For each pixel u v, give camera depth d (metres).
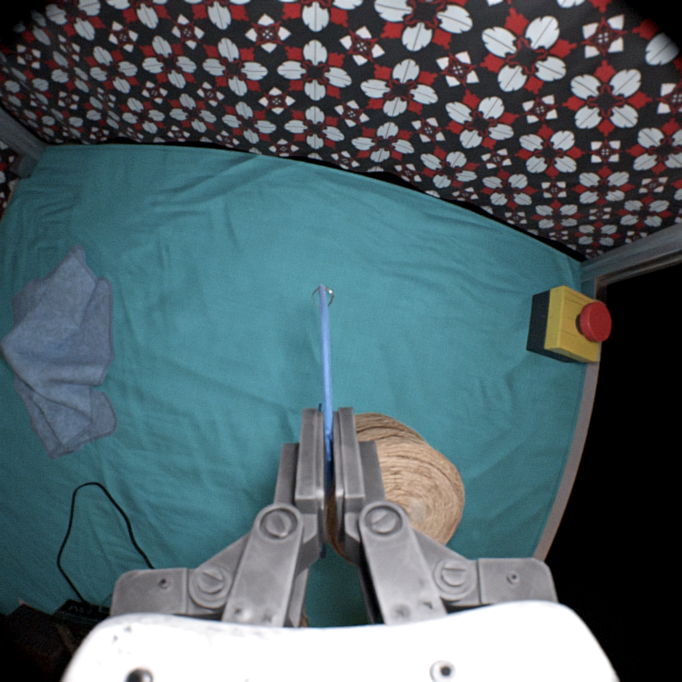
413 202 0.300
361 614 0.263
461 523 0.278
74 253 0.236
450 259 0.298
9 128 0.209
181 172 0.288
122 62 0.163
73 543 0.245
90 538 0.248
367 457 0.089
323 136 0.258
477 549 0.277
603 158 0.160
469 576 0.051
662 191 0.157
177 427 0.268
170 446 0.266
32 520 0.241
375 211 0.297
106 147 0.284
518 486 0.285
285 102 0.215
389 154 0.270
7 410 0.251
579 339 0.245
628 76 0.093
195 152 0.290
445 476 0.157
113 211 0.279
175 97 0.217
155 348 0.273
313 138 0.264
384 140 0.247
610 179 0.176
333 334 0.285
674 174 0.134
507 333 0.296
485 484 0.283
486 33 0.113
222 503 0.265
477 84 0.151
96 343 0.266
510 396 0.292
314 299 0.286
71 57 0.145
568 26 0.083
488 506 0.281
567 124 0.152
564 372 0.298
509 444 0.288
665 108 0.094
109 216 0.279
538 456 0.289
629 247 0.228
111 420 0.261
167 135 0.278
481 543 0.278
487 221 0.305
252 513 0.267
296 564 0.054
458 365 0.290
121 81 0.185
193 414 0.271
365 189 0.298
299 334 0.283
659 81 0.082
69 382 0.231
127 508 0.256
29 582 0.229
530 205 0.261
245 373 0.277
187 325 0.277
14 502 0.240
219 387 0.274
